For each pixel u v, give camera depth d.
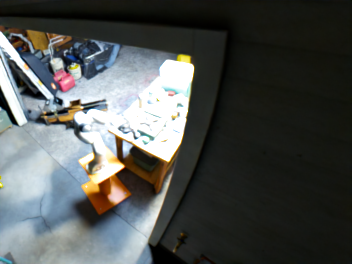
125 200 1.678
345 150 0.178
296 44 0.246
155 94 2.075
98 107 2.887
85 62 4.390
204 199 0.597
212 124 0.492
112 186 1.883
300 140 0.265
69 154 2.539
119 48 4.977
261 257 0.374
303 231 0.251
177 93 1.918
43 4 1.053
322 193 0.214
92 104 2.923
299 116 0.263
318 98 0.224
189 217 0.704
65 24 0.896
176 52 0.498
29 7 1.198
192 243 0.747
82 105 2.969
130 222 1.428
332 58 0.191
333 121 0.198
